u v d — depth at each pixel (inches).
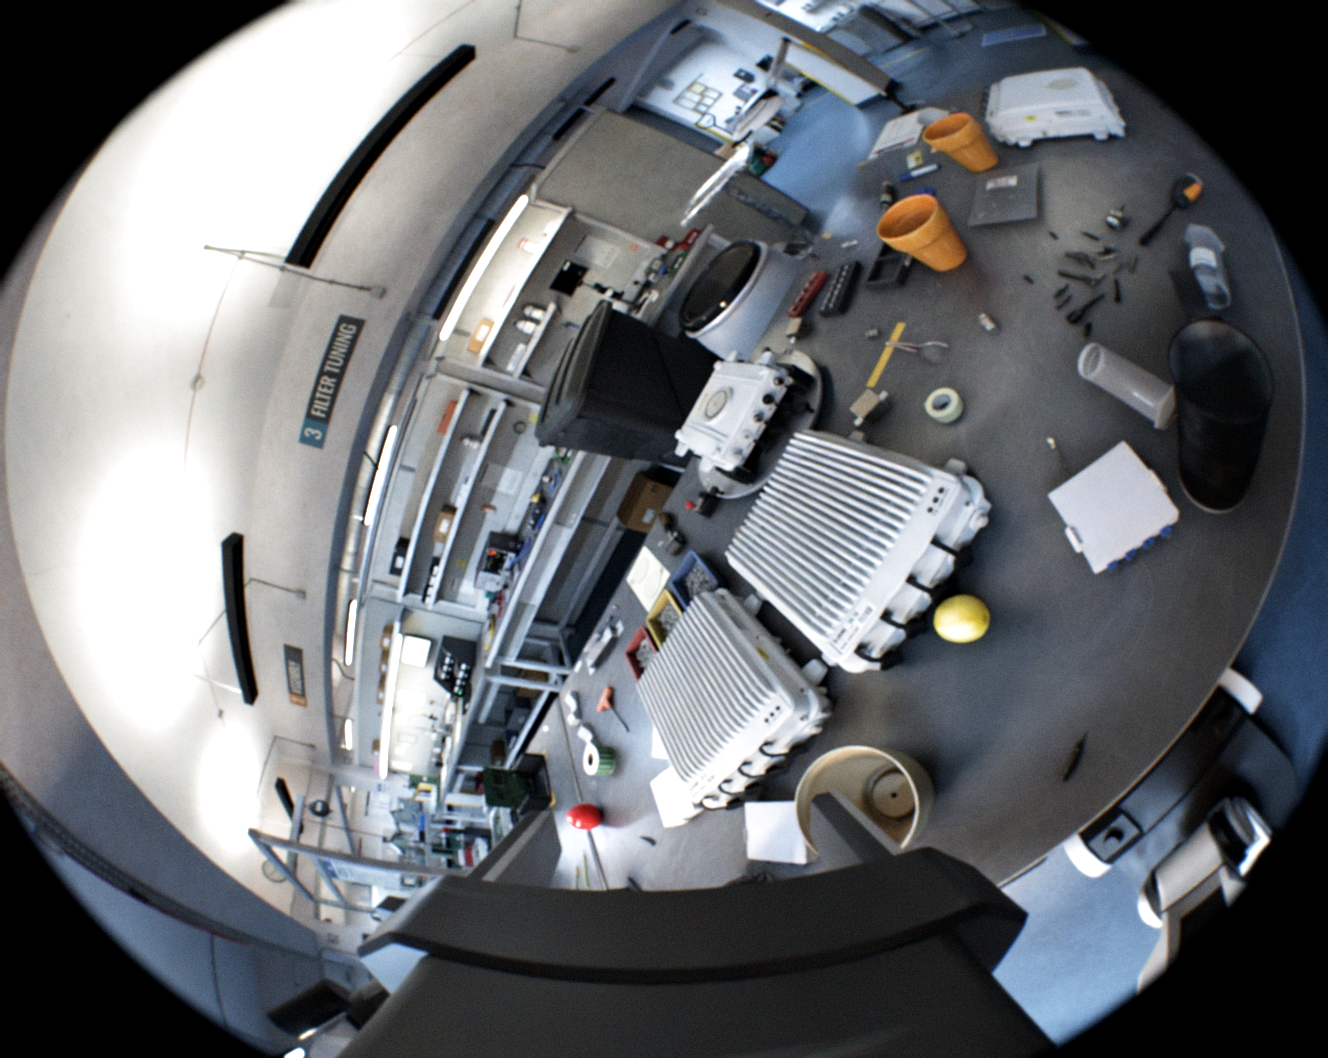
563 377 64.92
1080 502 12.29
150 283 23.48
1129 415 10.78
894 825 14.59
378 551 126.27
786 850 18.21
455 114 60.39
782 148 148.47
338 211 39.50
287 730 142.78
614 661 47.00
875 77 66.00
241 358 64.45
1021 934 15.46
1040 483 14.92
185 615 67.64
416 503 121.39
